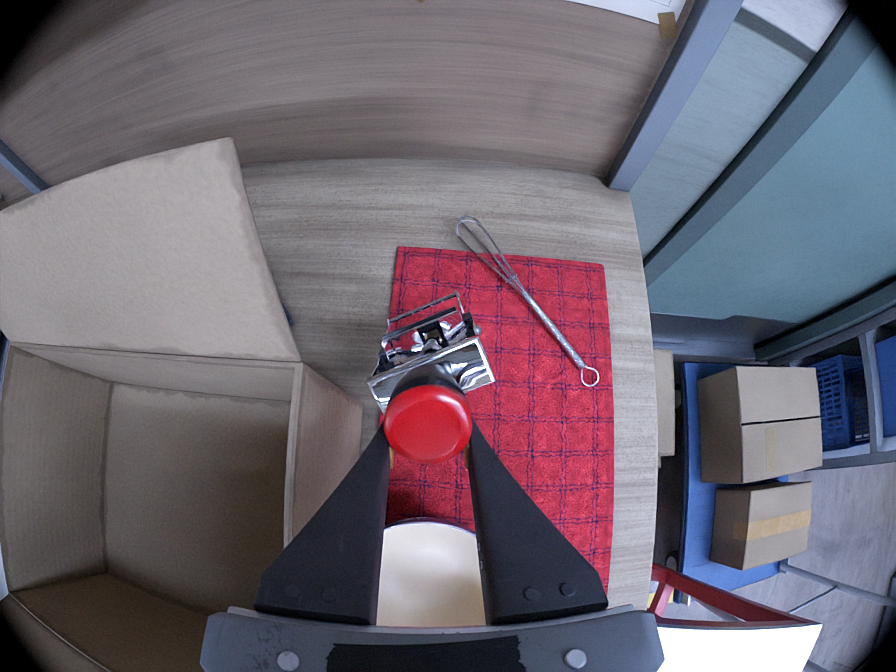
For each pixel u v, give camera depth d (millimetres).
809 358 1091
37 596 152
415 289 378
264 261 144
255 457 330
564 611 92
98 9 150
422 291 378
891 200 330
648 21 218
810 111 238
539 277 385
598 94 310
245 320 169
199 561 297
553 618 93
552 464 336
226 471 324
